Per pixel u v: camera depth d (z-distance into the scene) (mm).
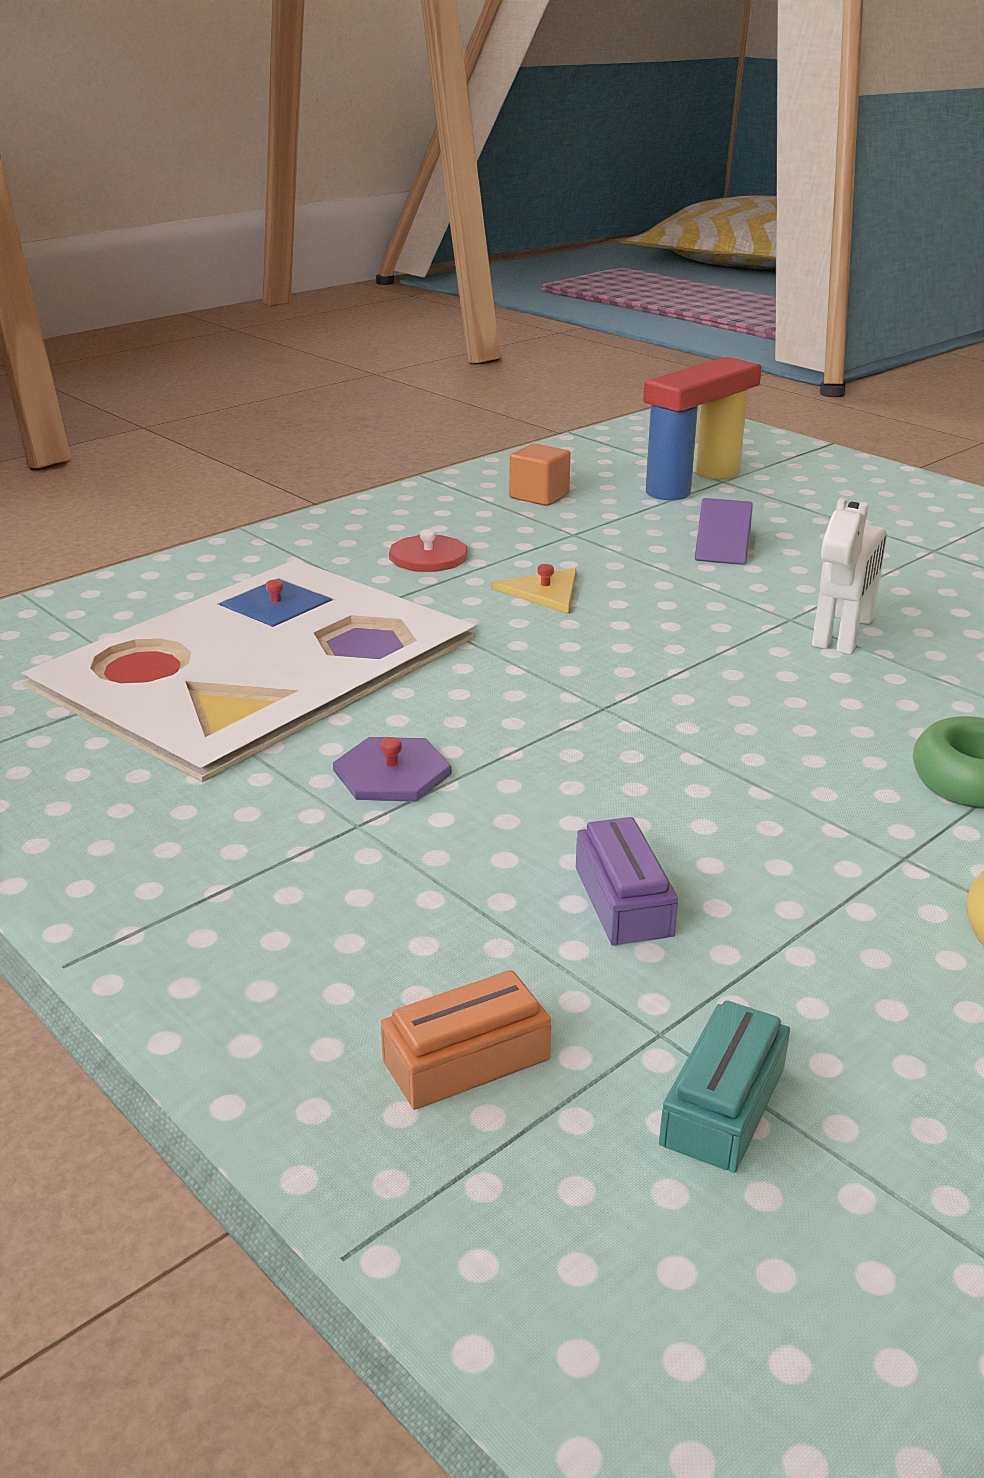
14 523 1114
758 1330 440
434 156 1866
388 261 1947
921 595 962
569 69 1936
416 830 698
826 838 692
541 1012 542
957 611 938
